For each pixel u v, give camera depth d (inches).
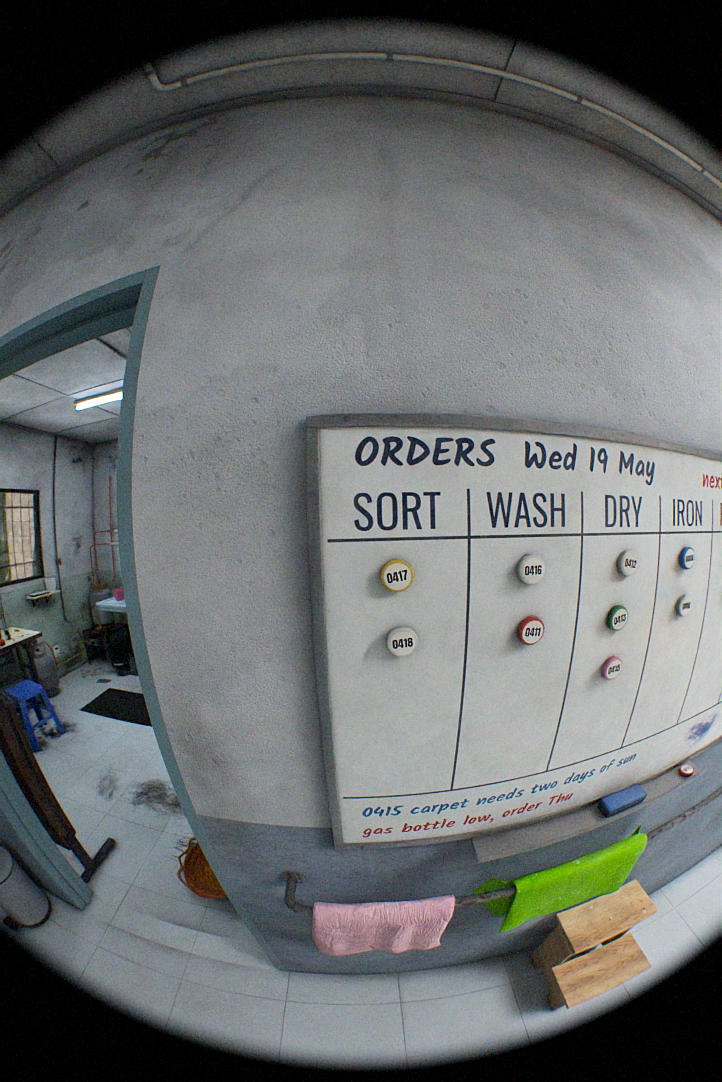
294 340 15.53
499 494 15.95
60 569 111.98
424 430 15.62
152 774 63.87
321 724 16.57
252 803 17.75
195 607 16.56
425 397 15.95
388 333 15.61
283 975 20.45
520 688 16.87
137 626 16.59
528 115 12.62
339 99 12.98
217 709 17.08
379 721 16.81
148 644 16.69
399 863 18.58
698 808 15.72
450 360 15.80
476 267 15.28
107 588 138.76
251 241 14.80
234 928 28.00
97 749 67.57
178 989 13.42
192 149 13.34
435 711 16.84
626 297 15.45
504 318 15.61
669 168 11.53
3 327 14.27
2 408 65.30
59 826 28.61
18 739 28.65
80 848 30.17
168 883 34.02
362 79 10.96
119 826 44.07
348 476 15.73
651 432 16.30
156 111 10.01
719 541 16.58
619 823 19.24
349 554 16.03
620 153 13.06
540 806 17.87
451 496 15.91
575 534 16.21
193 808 17.79
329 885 18.76
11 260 13.37
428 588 16.25
